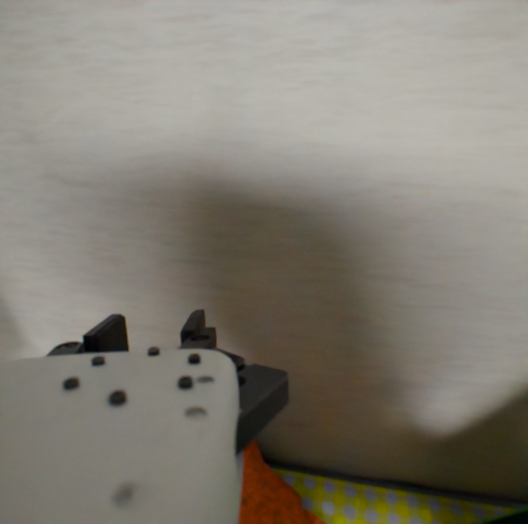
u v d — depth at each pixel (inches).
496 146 9.90
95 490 2.47
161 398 3.72
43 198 13.53
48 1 10.38
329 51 9.64
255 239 12.63
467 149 10.08
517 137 9.71
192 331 6.73
